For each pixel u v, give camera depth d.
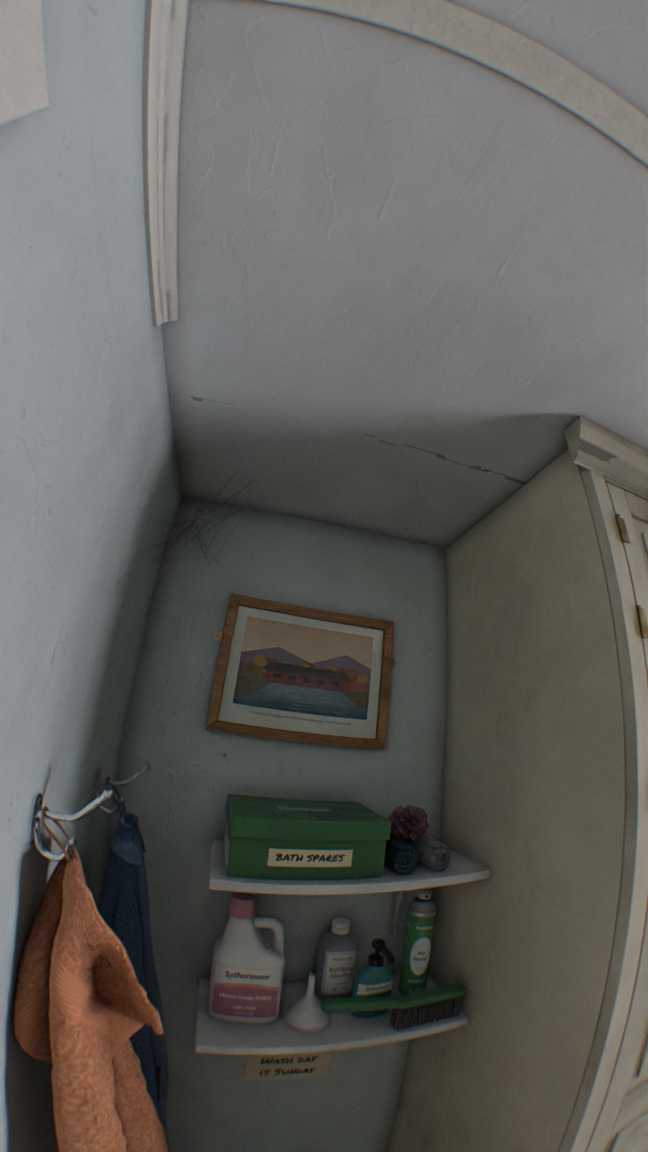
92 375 0.329
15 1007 0.176
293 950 0.552
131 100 0.180
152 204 0.295
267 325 0.468
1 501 0.234
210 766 0.683
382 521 0.925
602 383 0.461
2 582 0.251
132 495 0.543
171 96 0.201
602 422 0.528
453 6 0.119
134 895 0.428
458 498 0.797
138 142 0.225
